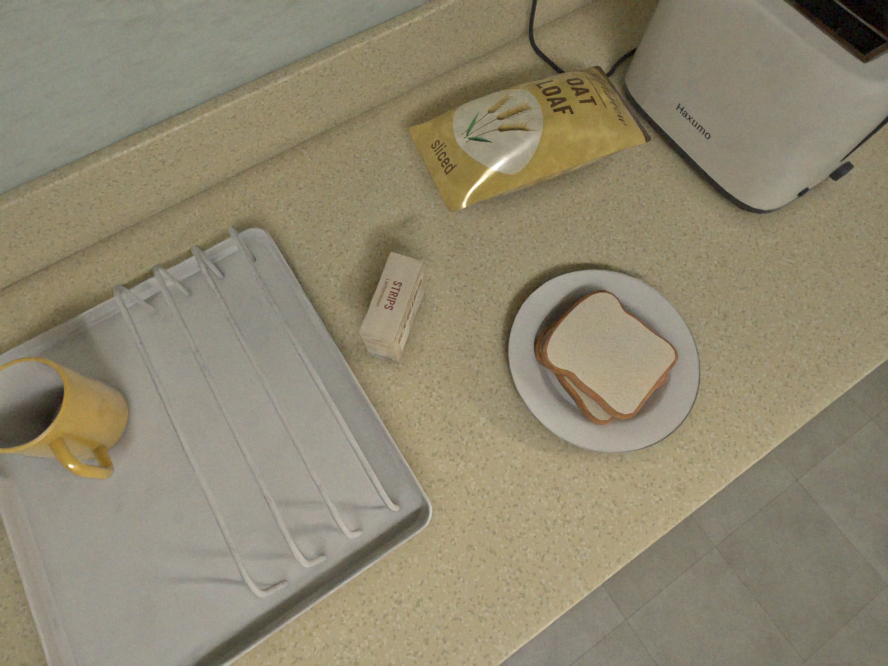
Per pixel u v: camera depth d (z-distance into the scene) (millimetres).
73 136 495
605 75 625
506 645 447
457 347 547
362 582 465
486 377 535
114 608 453
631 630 1241
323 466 498
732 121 547
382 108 667
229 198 615
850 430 1420
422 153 580
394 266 498
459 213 609
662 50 579
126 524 478
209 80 527
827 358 545
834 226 605
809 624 1247
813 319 561
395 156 639
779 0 472
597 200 616
